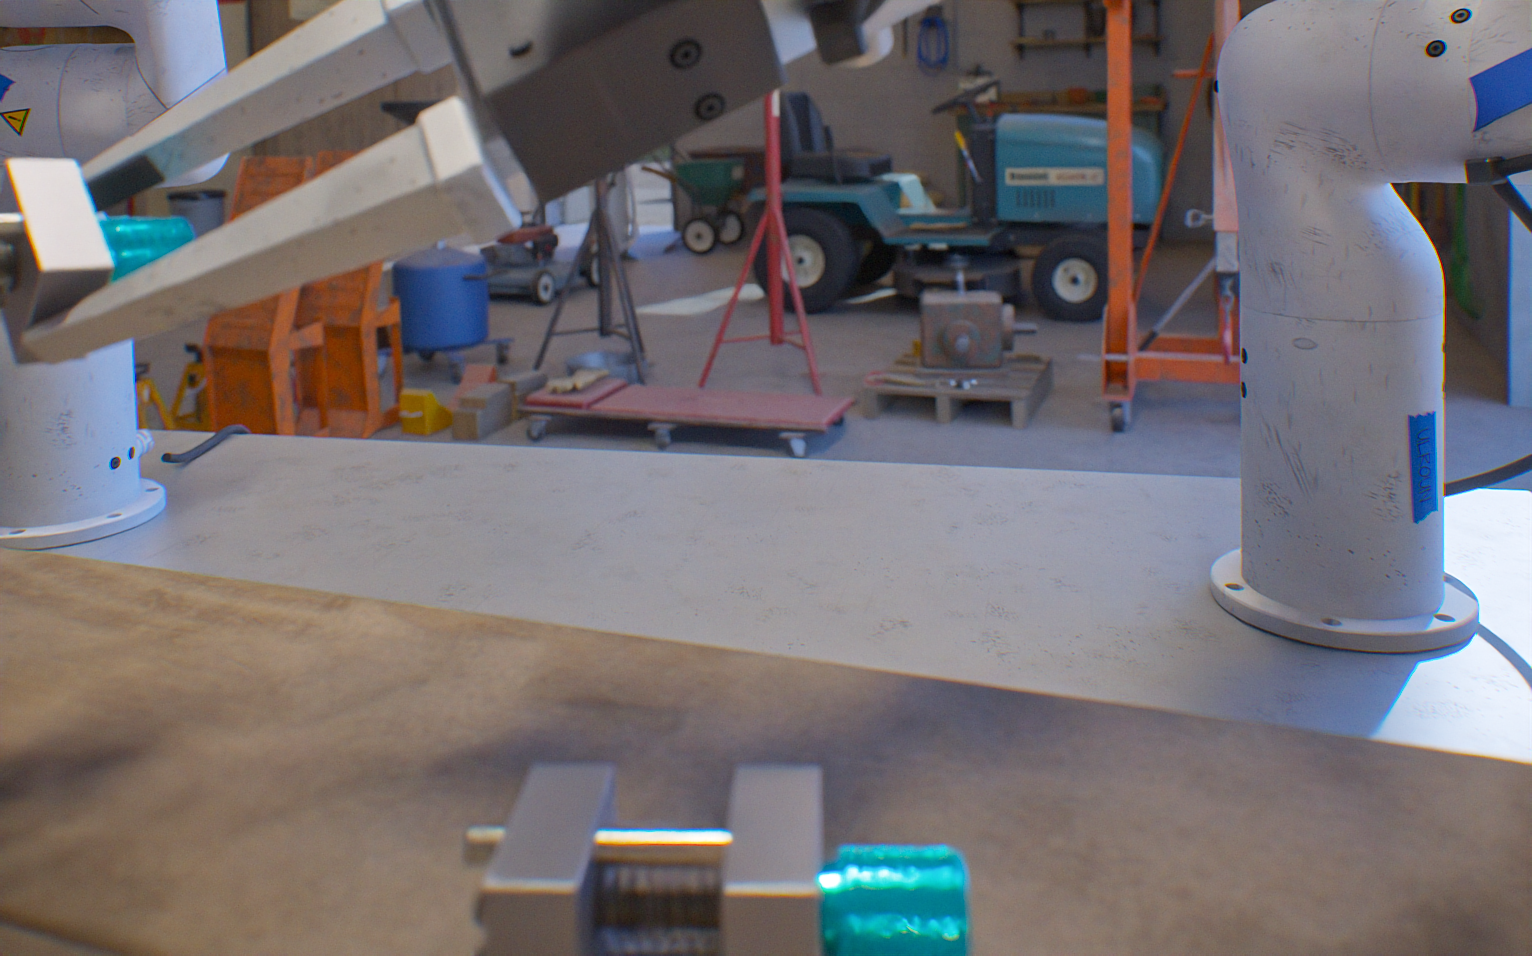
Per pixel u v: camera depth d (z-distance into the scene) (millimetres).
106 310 304
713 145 9551
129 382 874
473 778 318
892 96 9044
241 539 824
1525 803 294
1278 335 648
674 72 309
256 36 7254
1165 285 6575
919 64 8893
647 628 670
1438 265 644
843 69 9159
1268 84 643
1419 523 633
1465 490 717
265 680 375
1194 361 3923
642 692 361
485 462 981
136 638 407
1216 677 598
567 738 336
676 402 3957
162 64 807
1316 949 247
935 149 8956
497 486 920
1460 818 289
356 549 800
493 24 313
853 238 6022
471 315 4872
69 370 832
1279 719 558
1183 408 4133
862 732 335
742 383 4654
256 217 309
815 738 333
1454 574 712
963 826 292
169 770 326
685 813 300
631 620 681
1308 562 643
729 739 333
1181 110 8361
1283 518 651
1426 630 619
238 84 349
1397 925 254
